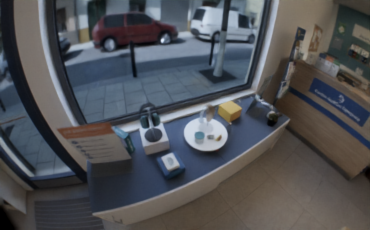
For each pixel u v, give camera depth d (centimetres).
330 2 200.1
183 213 90.5
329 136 134.4
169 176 67.3
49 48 41.5
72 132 42.0
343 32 219.5
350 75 228.8
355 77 217.1
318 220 71.3
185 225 80.7
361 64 196.8
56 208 44.6
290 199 101.4
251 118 124.9
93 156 58.5
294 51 133.5
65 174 70.3
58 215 40.0
